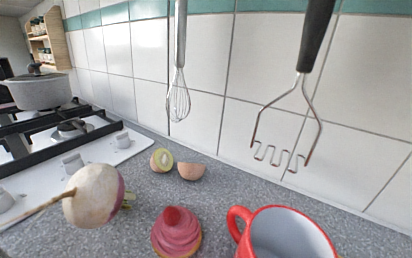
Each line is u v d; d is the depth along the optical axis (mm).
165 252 160
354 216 240
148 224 219
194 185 297
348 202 249
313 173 269
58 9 565
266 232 177
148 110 460
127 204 228
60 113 438
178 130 419
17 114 503
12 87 401
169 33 334
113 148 372
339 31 186
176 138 435
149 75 409
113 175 180
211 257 185
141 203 250
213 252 190
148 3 333
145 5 339
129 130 459
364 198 233
